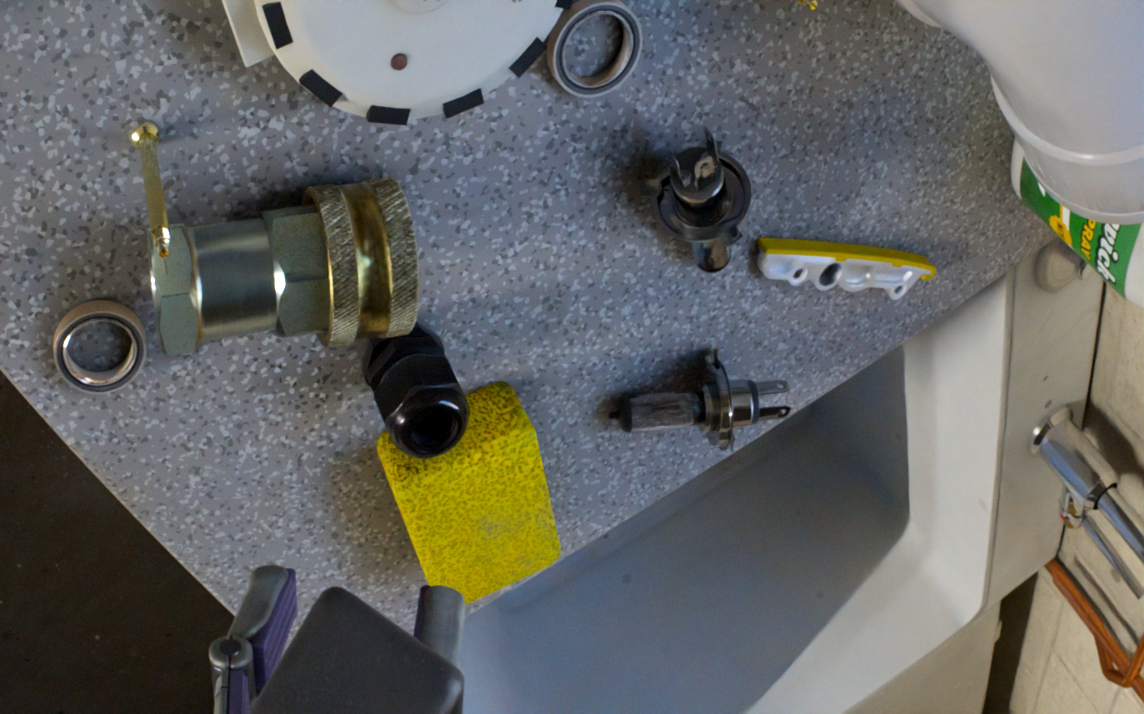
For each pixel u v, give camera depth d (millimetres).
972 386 828
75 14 302
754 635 1124
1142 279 475
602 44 399
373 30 319
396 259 356
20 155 320
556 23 383
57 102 316
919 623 1078
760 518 1202
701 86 432
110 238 356
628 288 484
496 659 1003
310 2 304
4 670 1682
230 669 254
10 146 317
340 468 473
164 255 290
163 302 327
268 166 369
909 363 926
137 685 1858
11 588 1581
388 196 362
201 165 356
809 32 438
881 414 1057
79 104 321
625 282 481
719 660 1119
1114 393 833
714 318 522
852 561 1141
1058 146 372
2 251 337
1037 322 748
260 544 480
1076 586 1075
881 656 1070
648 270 482
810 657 1093
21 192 328
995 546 967
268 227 349
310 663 137
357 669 139
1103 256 497
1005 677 1445
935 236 561
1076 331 787
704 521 1219
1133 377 792
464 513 475
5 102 307
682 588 1179
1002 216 579
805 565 1154
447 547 484
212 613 1828
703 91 434
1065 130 357
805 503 1197
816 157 485
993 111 521
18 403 1391
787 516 1194
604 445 544
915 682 1125
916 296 586
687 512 1232
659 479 582
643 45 407
